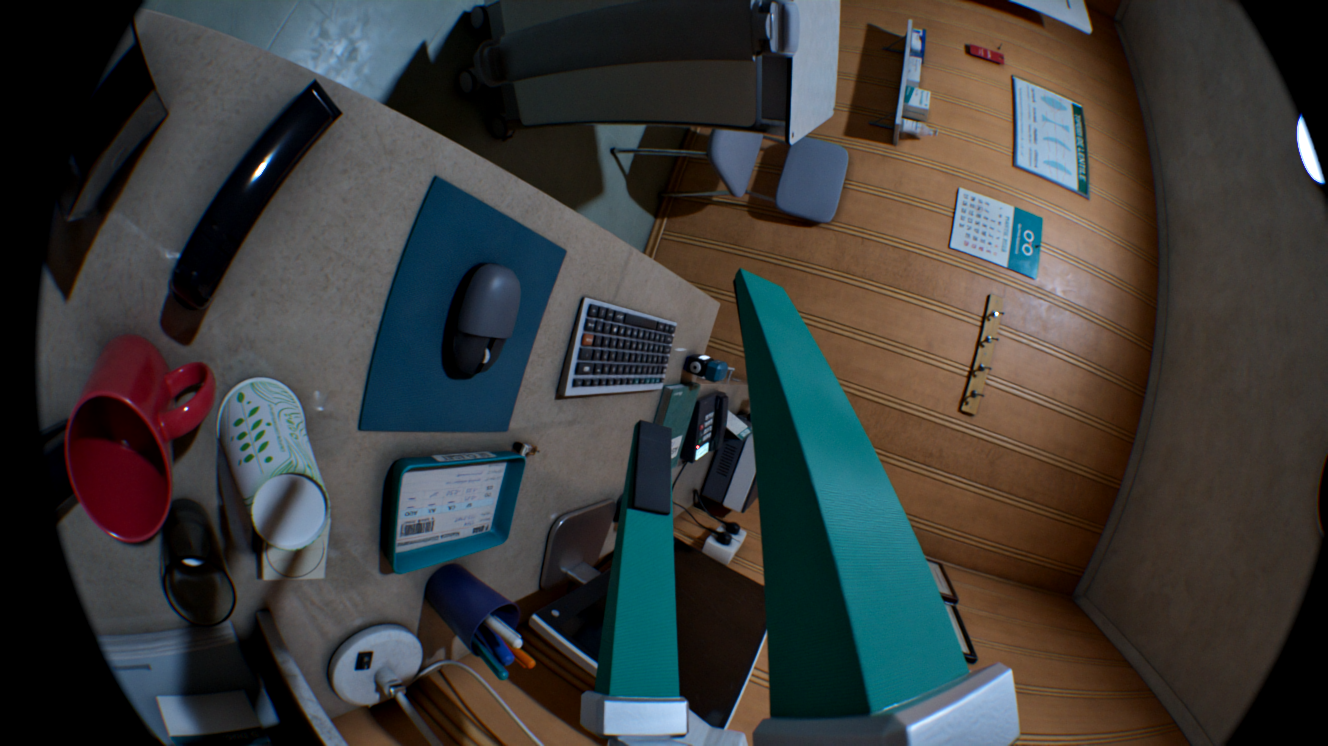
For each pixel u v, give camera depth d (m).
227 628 0.112
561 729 0.383
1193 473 0.590
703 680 0.422
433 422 0.332
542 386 0.474
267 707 0.116
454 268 0.309
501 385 0.406
